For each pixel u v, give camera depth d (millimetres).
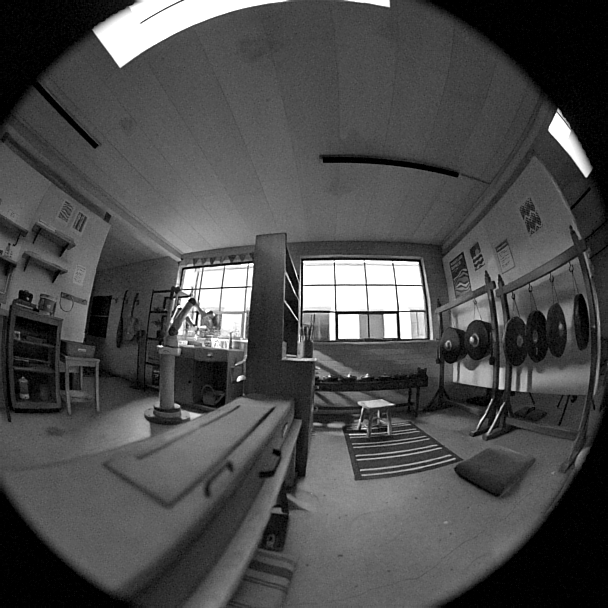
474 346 1508
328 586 199
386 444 1415
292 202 2253
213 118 1127
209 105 995
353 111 1040
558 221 424
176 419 1764
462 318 2184
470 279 1974
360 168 1635
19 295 703
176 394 2411
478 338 1451
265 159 1622
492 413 1058
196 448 381
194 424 555
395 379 2273
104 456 229
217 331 3201
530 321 725
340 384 2251
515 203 927
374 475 968
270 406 855
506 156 772
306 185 1960
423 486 707
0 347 374
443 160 1243
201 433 474
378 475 959
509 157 750
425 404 2298
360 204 2173
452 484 609
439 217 2088
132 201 1969
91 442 828
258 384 1246
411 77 588
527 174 611
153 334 3306
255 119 1181
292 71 752
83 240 1602
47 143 541
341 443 1572
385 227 2558
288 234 2965
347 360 2665
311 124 1220
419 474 847
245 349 2946
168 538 109
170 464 288
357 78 741
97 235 1809
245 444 464
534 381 771
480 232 1635
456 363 2250
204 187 1955
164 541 101
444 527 321
